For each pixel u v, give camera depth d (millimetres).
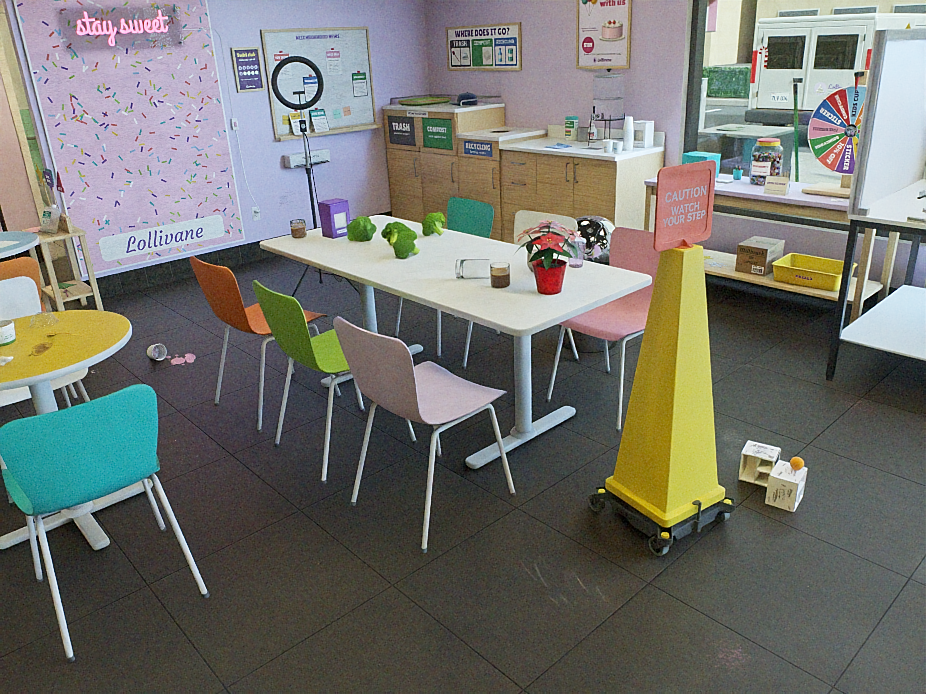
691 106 5107
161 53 5235
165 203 5540
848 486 2792
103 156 5151
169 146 5449
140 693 2020
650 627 2173
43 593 2419
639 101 5333
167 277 5716
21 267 3472
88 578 2483
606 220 3930
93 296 4942
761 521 2619
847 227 4568
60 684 2058
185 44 5333
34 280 3542
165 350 4291
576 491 2848
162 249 5616
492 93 6397
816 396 3489
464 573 2435
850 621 2153
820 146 4193
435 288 2900
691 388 2368
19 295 3161
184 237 5711
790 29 10406
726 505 2562
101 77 5007
